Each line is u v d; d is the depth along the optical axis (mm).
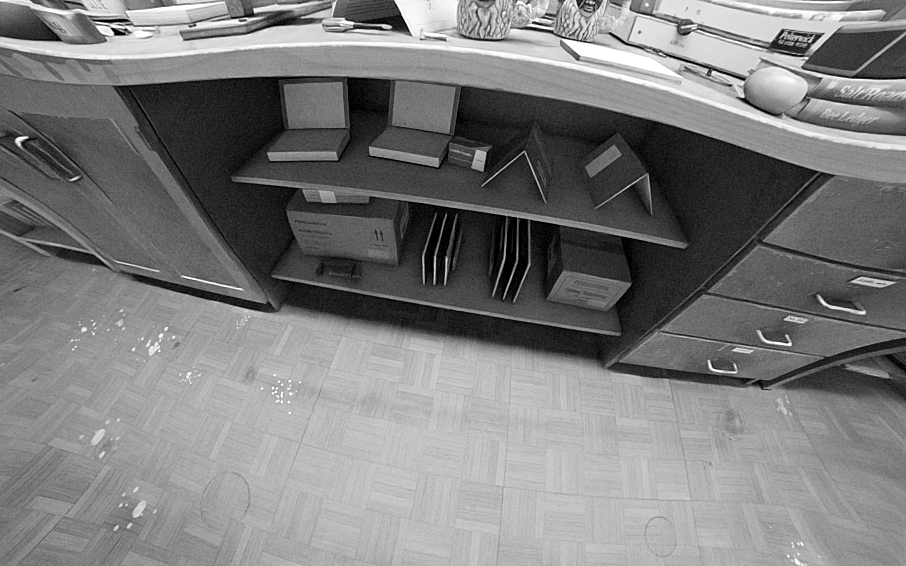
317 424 849
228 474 733
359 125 934
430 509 730
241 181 745
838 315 552
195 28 379
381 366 980
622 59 326
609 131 923
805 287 508
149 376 878
